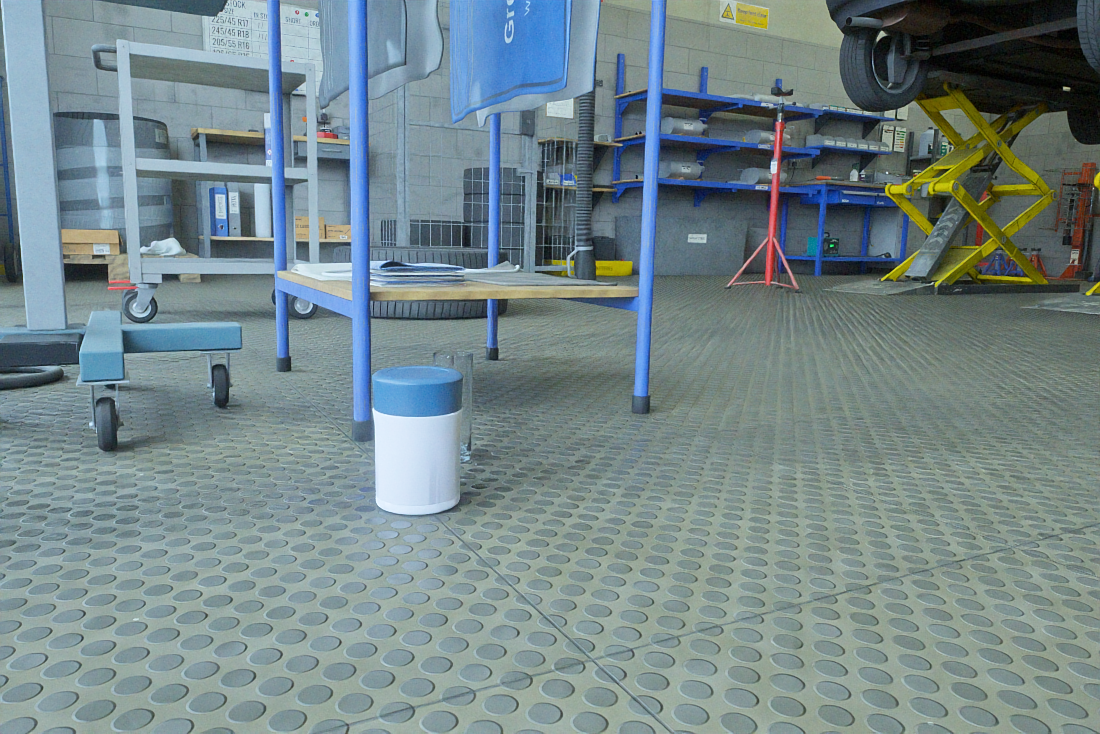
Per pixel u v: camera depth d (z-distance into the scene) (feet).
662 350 7.091
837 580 2.323
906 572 2.393
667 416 4.432
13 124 3.697
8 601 2.060
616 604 2.133
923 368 6.438
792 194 24.868
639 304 4.407
